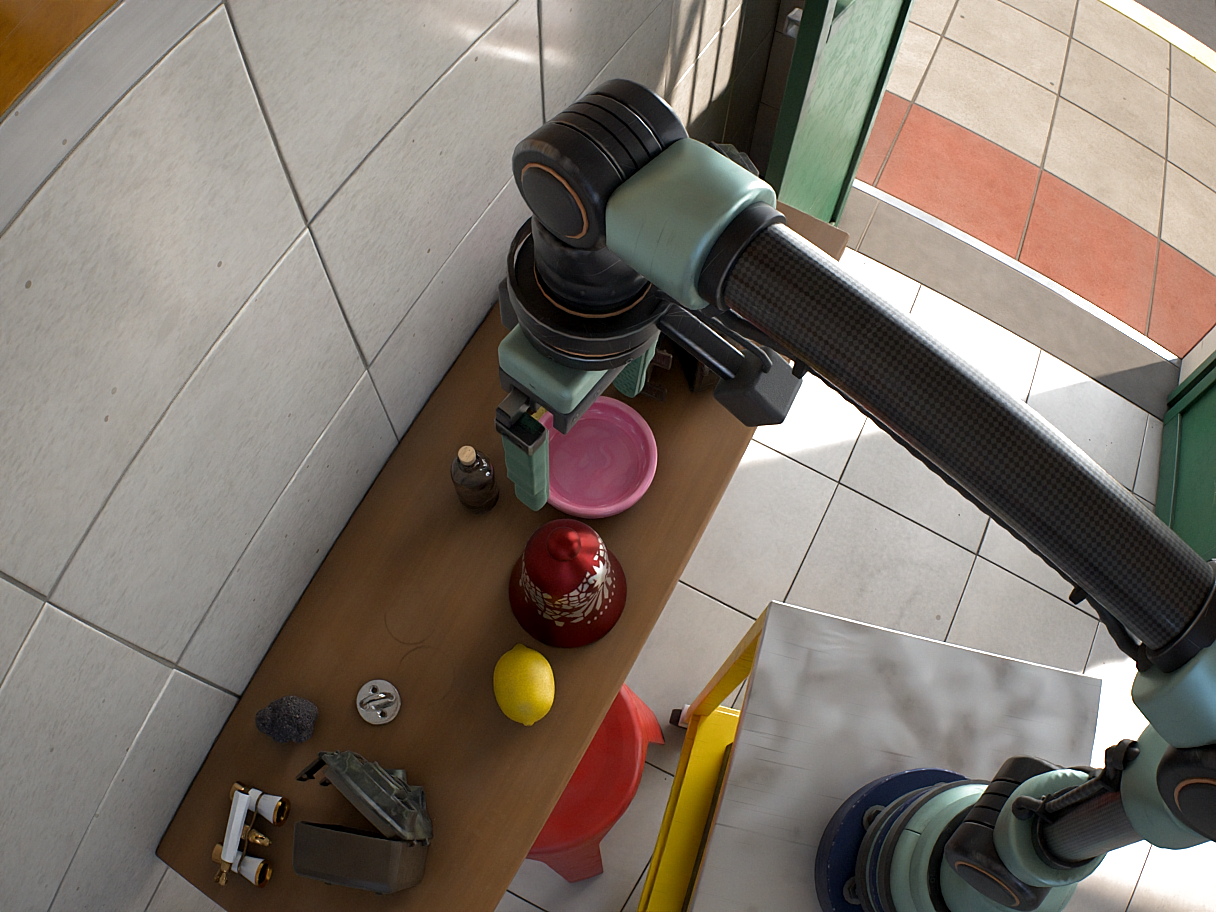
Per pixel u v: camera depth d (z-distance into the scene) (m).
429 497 0.865
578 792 1.089
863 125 1.612
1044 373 1.867
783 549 1.693
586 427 0.888
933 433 0.242
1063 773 0.412
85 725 0.545
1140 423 1.826
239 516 0.658
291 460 0.700
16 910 0.505
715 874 0.711
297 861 0.605
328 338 0.669
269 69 0.449
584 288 0.327
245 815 0.700
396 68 0.567
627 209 0.266
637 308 0.350
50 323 0.381
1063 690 0.775
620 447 0.881
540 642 0.813
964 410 0.236
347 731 0.773
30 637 0.455
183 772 0.726
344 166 0.574
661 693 1.581
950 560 1.689
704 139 1.467
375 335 0.742
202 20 0.378
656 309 0.348
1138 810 0.268
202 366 0.530
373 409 0.804
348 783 0.627
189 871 0.708
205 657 0.691
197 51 0.386
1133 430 1.818
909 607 1.651
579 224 0.282
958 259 1.981
